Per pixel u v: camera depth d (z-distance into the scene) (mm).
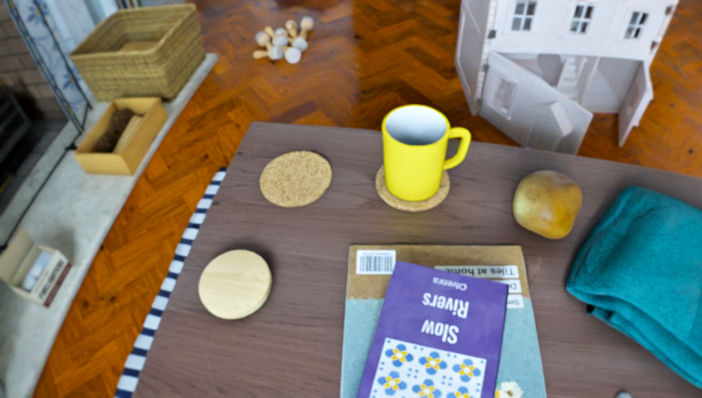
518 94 1148
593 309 483
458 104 1358
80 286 955
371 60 1493
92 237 1004
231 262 491
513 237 540
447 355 416
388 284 492
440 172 540
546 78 1413
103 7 1318
